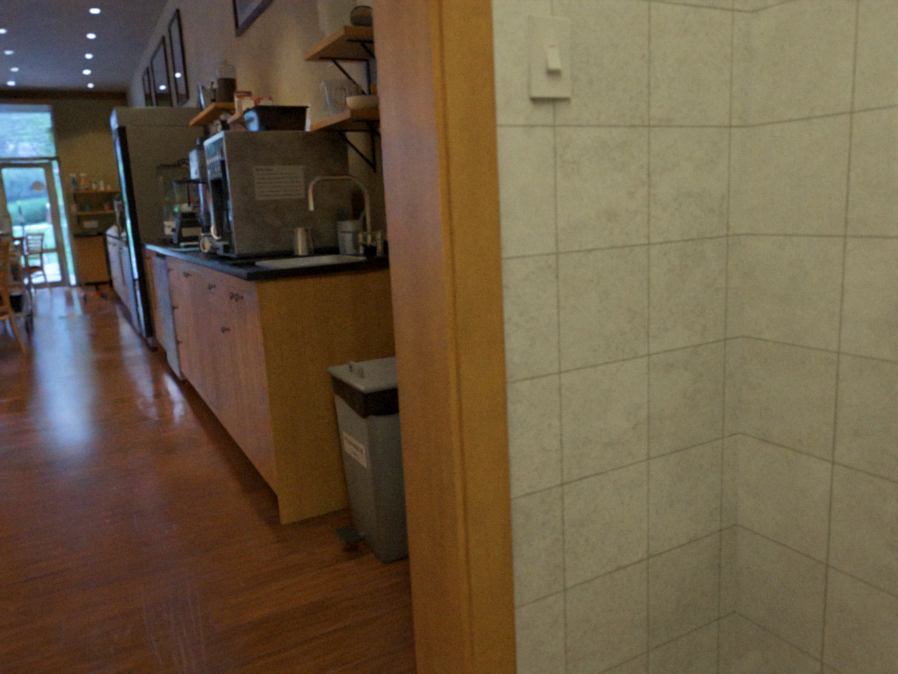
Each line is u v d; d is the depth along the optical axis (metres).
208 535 2.409
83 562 2.265
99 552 2.328
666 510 1.342
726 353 1.360
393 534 2.146
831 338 1.212
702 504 1.389
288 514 2.465
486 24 0.997
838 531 1.250
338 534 2.232
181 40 6.274
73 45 8.200
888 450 1.151
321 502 2.518
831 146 1.166
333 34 2.424
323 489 2.515
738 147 1.296
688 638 1.427
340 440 2.520
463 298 1.043
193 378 4.022
